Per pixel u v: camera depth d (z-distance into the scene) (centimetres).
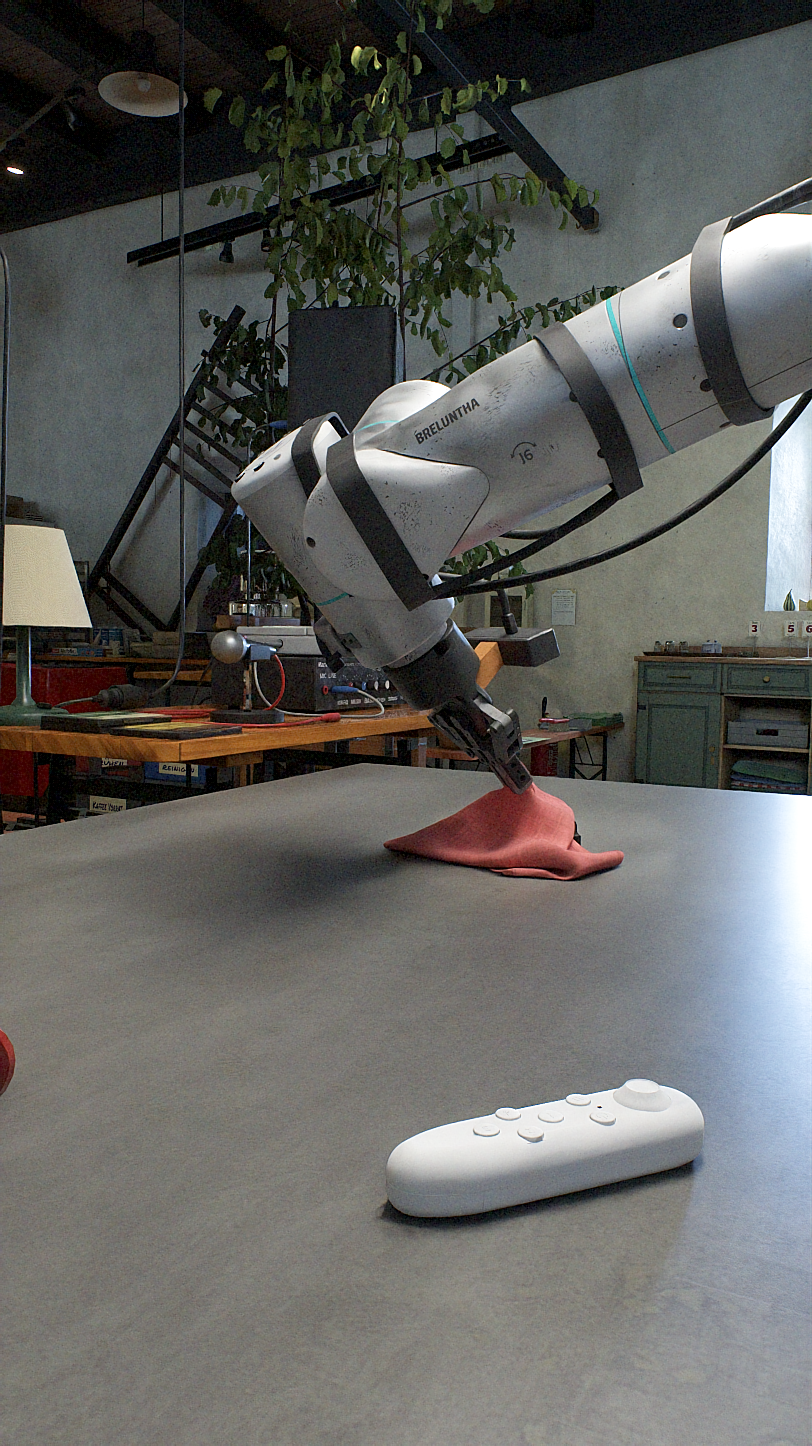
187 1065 48.1
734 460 587.2
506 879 87.5
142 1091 45.3
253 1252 33.5
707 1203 37.0
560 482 66.6
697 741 557.4
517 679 656.4
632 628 620.1
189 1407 26.7
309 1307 30.8
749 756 590.4
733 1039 52.5
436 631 87.1
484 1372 28.2
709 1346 29.4
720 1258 33.6
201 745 143.2
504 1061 49.2
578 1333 29.8
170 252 691.4
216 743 146.1
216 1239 34.2
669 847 102.7
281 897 80.0
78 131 751.6
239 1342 29.2
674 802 132.7
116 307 793.5
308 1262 33.0
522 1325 30.2
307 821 113.9
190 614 777.3
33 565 157.6
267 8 619.8
